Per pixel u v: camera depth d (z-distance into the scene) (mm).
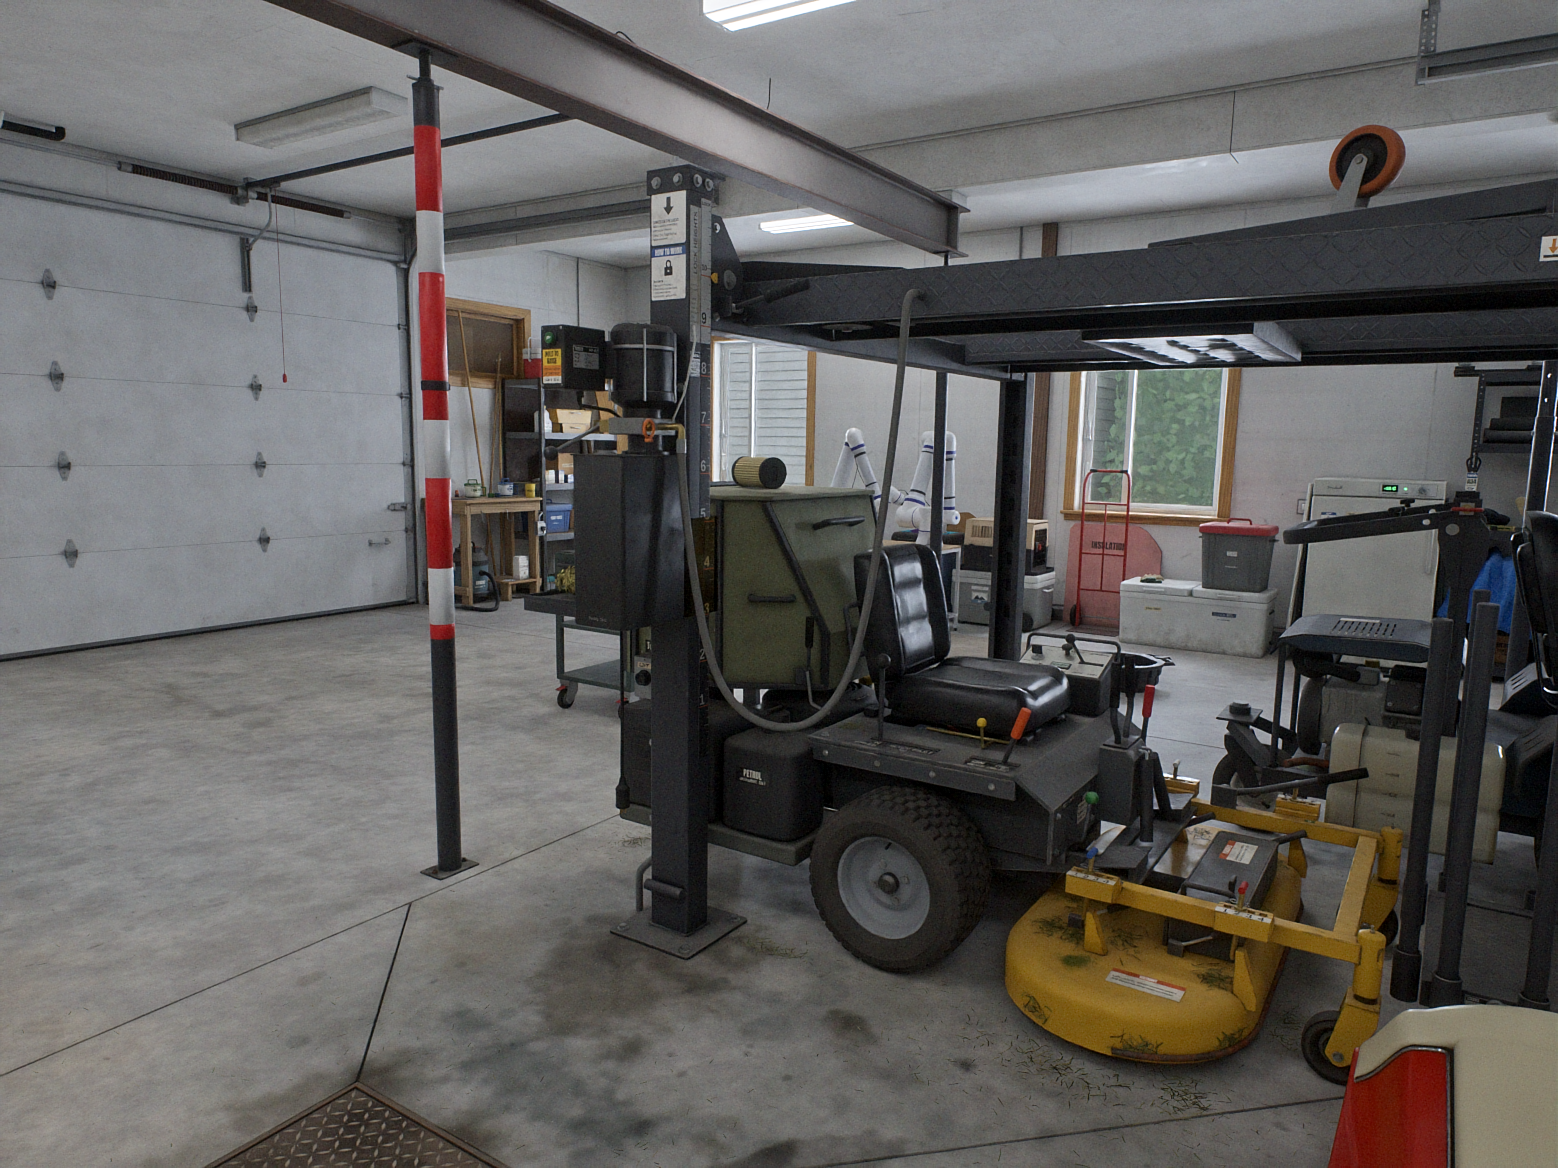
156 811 3703
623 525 2405
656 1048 2308
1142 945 2472
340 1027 2369
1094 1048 2242
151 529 6673
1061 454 8009
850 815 2639
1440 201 2126
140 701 5217
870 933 2665
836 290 2644
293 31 4375
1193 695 5728
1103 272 2275
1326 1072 2222
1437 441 6654
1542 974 2066
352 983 2561
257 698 5316
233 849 3375
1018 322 2877
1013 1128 2057
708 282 2631
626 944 2783
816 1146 1995
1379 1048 1903
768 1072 2227
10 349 5941
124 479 6510
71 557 6300
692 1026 2397
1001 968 2689
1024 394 4587
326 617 7727
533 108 5338
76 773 4100
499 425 8992
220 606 7093
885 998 2533
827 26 4228
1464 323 3141
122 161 6296
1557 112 4226
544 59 3265
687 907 2805
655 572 2513
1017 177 5451
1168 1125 2075
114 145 6159
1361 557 6331
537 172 6615
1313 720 3421
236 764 4246
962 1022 2433
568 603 2633
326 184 7024
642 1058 2270
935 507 5999
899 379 2472
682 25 4243
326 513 7693
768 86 4950
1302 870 2950
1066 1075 2230
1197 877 2628
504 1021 2405
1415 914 2253
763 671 3036
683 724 2735
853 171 4894
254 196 6969
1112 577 7835
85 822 3587
